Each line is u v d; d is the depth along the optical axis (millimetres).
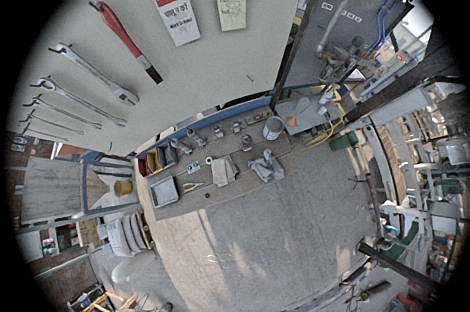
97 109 154
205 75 305
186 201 587
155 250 1242
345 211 1263
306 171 1429
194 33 147
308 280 1056
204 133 664
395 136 1142
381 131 1036
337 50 215
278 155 620
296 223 1294
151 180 619
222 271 1178
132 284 1017
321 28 189
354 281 904
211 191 595
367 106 682
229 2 101
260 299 1025
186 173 619
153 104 307
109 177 1534
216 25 157
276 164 595
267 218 1332
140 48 128
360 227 1166
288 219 1314
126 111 256
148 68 163
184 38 149
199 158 634
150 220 1353
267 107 685
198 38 175
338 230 1209
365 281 845
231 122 671
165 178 588
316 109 688
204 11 116
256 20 163
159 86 257
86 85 100
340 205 1292
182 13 97
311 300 932
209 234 1310
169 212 575
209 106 478
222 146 642
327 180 1385
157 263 1186
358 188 1316
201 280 1137
